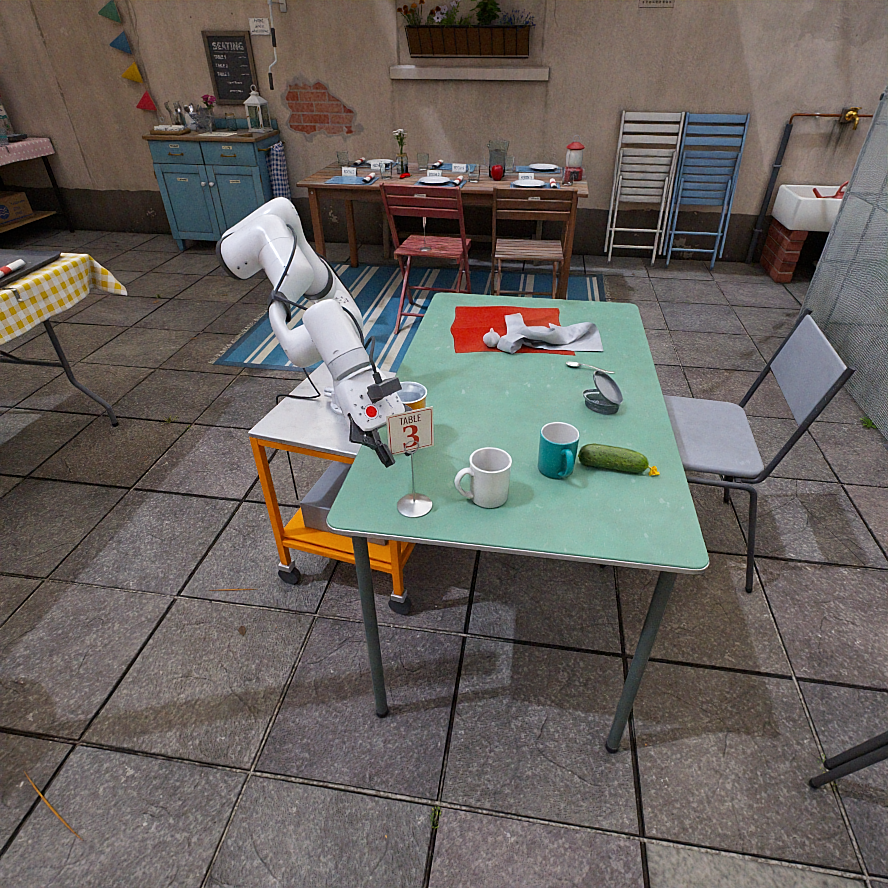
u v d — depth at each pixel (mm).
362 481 1169
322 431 1532
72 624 1750
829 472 2362
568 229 3096
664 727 1493
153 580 1891
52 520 2124
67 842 1279
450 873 1233
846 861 1251
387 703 1545
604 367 1570
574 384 1493
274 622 1757
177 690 1574
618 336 1731
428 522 1071
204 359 3173
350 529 1059
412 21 3909
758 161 4132
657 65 3897
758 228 4341
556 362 1593
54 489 2268
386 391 953
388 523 1069
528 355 1628
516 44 3895
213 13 4116
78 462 2410
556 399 1432
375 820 1316
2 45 4452
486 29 3808
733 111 3982
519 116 4197
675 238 4519
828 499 2225
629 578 1901
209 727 1491
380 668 1389
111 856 1257
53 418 2686
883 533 2074
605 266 4450
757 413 2729
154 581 1888
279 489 2270
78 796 1356
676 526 1063
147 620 1763
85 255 2315
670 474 1189
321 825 1307
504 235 4707
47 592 1850
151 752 1441
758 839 1285
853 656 1664
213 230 4582
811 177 4139
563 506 1108
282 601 1822
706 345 3324
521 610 1795
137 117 4609
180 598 1836
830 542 2037
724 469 1649
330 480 1814
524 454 1245
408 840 1283
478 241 4570
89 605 1808
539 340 1671
